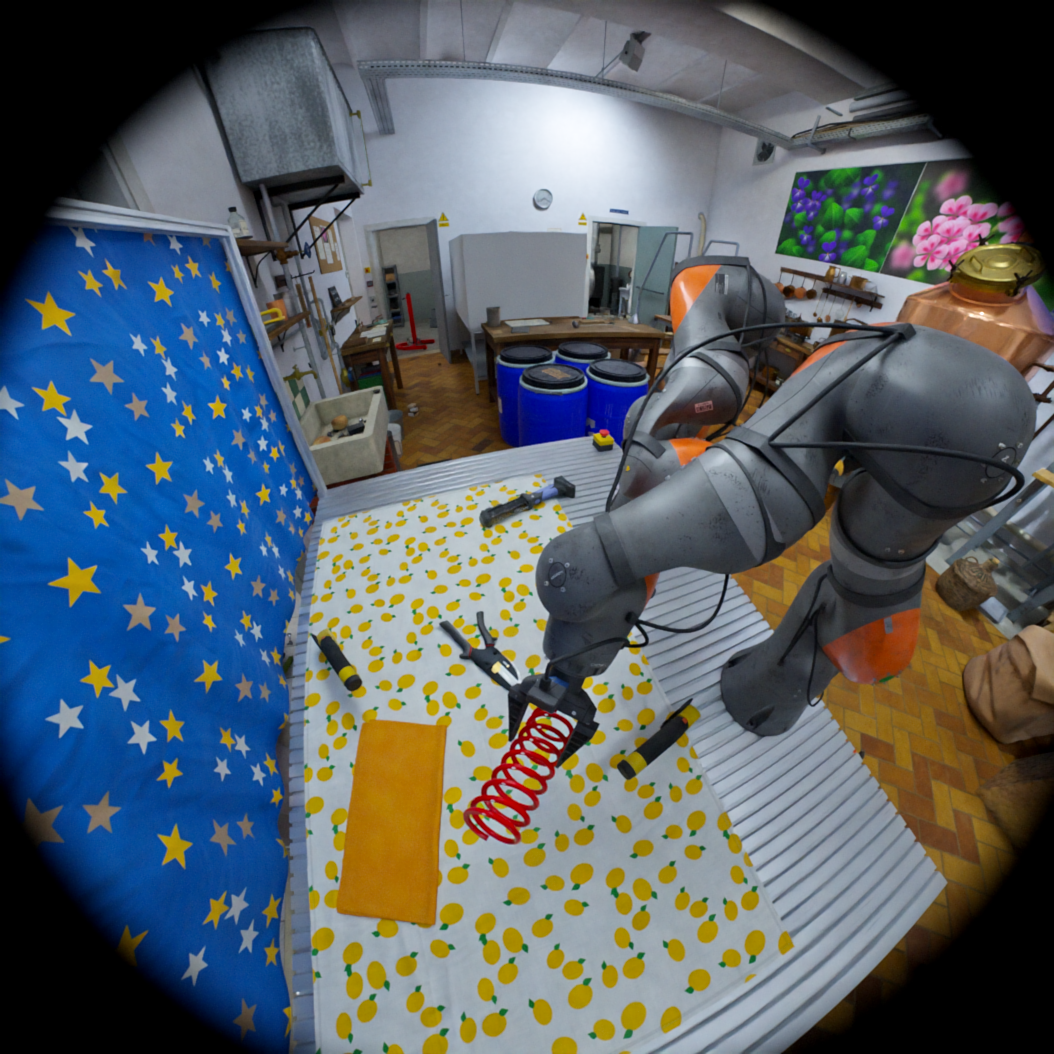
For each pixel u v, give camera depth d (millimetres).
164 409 469
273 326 1186
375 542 1104
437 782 607
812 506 262
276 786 551
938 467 179
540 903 458
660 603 935
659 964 374
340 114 1124
